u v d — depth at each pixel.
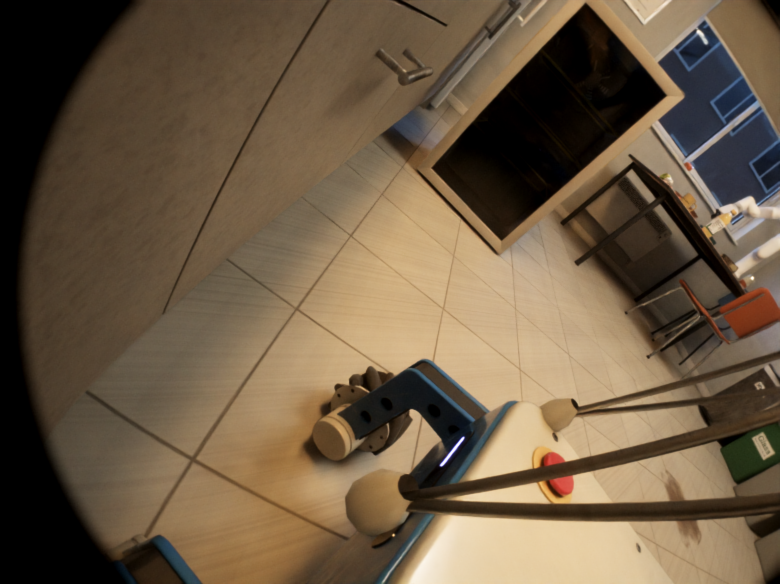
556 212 3.294
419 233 1.175
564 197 1.376
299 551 0.428
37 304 0.129
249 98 0.195
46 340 0.153
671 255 3.409
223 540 0.380
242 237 0.427
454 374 0.863
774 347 2.823
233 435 0.460
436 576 0.171
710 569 1.194
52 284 0.134
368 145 1.312
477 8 0.740
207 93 0.154
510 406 0.328
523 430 0.297
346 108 0.426
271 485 0.455
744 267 2.603
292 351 0.601
